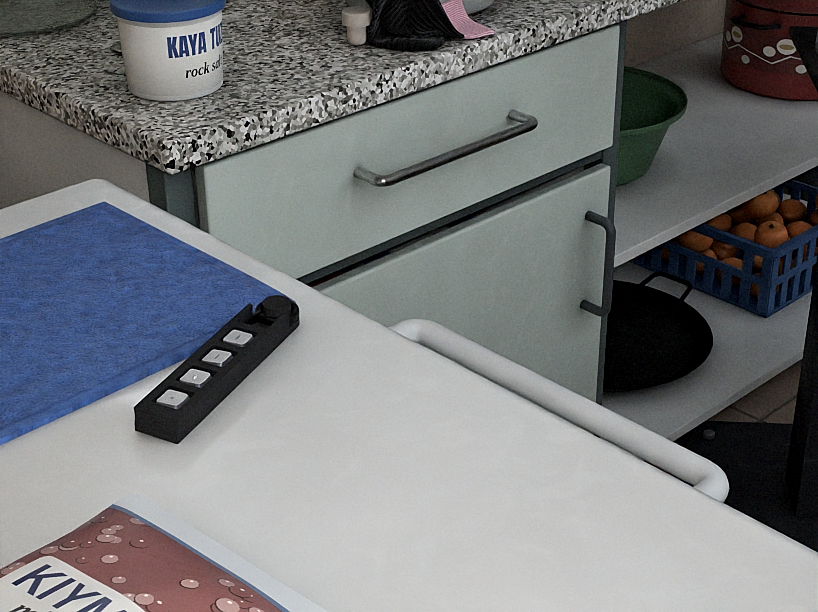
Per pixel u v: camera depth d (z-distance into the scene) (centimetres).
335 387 86.6
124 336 91.6
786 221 259.6
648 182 202.1
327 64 136.4
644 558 71.8
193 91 127.9
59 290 97.3
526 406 84.5
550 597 69.3
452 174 147.0
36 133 138.9
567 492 76.8
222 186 125.9
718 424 232.3
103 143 129.5
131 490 77.5
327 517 75.1
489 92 146.6
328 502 76.3
